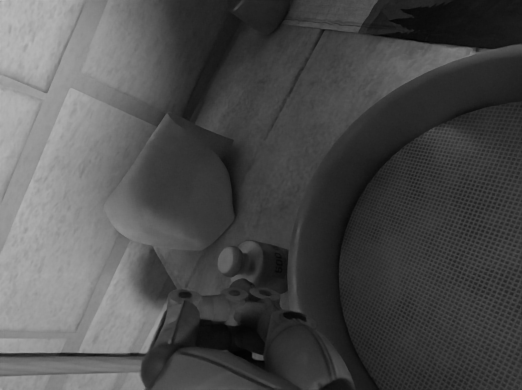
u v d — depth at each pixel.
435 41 0.262
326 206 0.255
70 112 0.432
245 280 0.229
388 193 0.254
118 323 0.599
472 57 0.186
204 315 0.188
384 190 0.257
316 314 0.235
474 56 0.185
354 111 0.302
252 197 0.366
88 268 0.529
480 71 0.191
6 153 0.414
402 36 0.284
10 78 0.391
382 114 0.225
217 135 0.393
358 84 0.306
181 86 0.483
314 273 0.248
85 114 0.441
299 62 0.372
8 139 0.410
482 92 0.208
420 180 0.239
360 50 0.315
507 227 0.196
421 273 0.223
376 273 0.244
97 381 0.629
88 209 0.492
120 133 0.472
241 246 0.294
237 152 0.407
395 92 0.215
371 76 0.298
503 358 0.182
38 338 0.540
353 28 0.326
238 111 0.428
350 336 0.245
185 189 0.371
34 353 0.543
